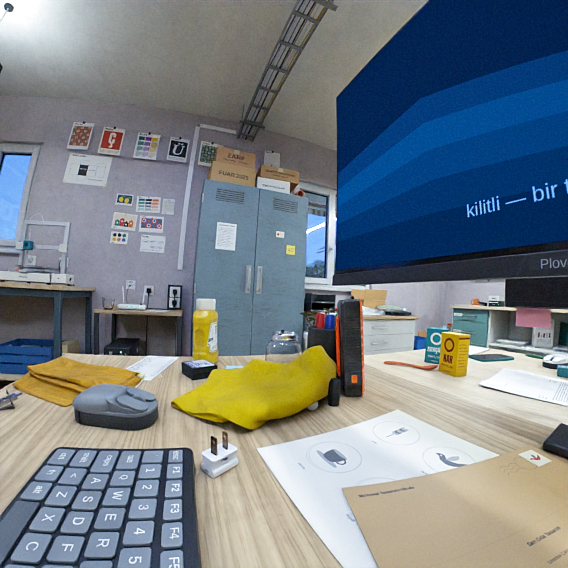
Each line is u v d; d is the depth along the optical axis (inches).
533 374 19.70
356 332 15.03
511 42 4.67
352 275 12.31
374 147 10.96
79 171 70.25
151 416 9.96
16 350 50.02
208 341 20.22
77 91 64.53
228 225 74.52
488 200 6.16
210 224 72.47
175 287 78.76
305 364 14.71
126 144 76.17
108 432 8.74
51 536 3.25
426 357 27.21
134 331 78.27
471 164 6.59
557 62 3.75
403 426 10.88
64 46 46.15
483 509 5.16
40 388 10.93
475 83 6.04
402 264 9.42
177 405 11.82
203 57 58.96
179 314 66.08
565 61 3.57
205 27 48.90
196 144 85.07
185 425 10.42
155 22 45.49
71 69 54.78
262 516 5.69
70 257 70.09
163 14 43.58
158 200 81.21
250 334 76.95
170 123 81.88
